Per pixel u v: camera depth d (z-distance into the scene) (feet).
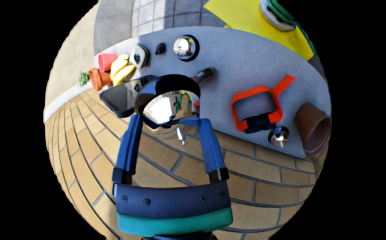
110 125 1.131
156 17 2.438
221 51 0.727
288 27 0.320
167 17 2.339
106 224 0.243
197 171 0.767
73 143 0.722
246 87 0.789
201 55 0.823
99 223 0.205
